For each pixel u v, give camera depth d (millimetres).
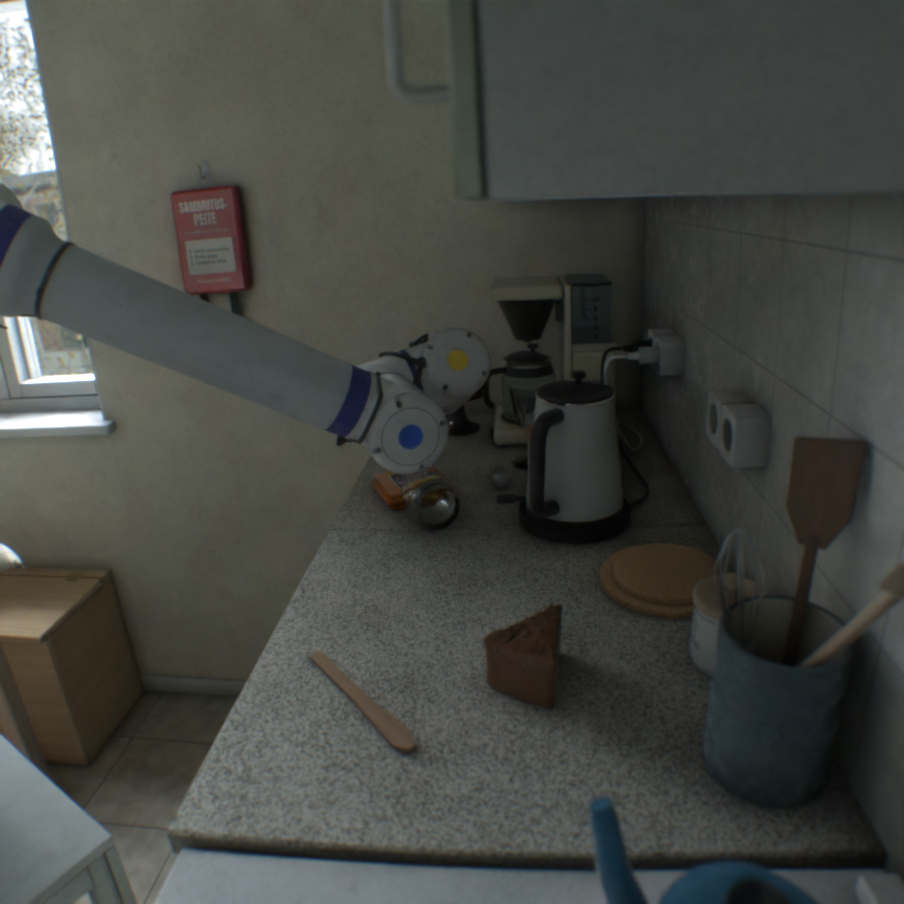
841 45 324
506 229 1546
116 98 1514
